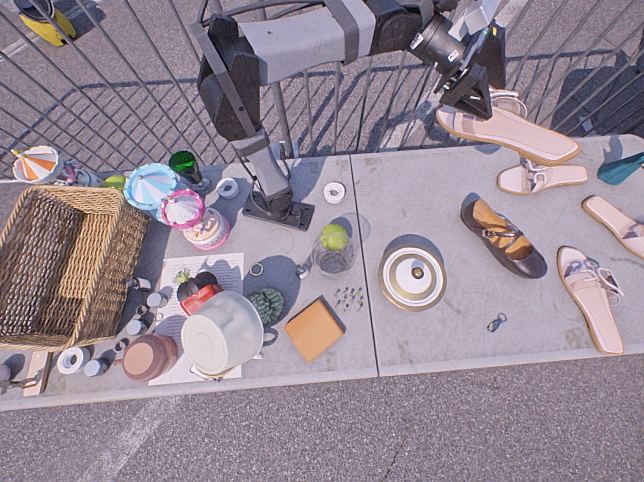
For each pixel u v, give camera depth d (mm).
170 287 677
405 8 391
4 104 1833
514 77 1877
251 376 610
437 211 741
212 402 1240
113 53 1984
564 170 762
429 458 1164
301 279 682
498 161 792
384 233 721
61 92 1864
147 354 560
